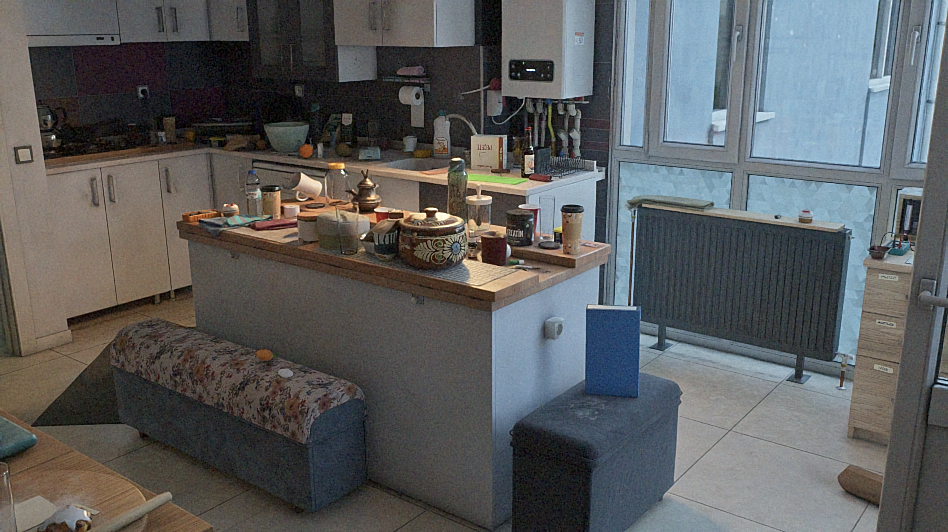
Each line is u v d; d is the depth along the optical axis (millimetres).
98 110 5222
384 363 2989
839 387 3947
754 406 3775
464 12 4474
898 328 3258
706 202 4144
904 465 1965
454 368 2793
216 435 3125
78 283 4674
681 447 3414
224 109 5933
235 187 5122
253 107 5775
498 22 4640
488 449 2781
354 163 4561
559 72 4280
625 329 2736
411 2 4360
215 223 3392
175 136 5491
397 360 2946
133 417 3470
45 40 4594
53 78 4978
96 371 4174
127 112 5373
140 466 3285
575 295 3039
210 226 3395
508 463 2864
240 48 5723
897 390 1937
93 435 3534
